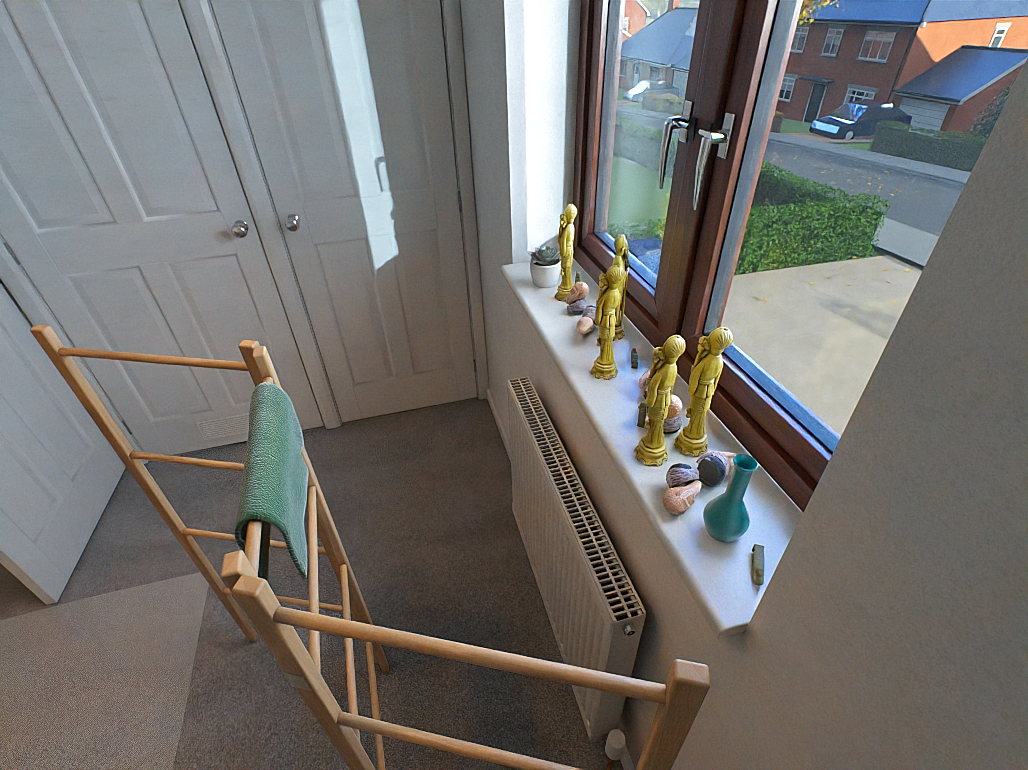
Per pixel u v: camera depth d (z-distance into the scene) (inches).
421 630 66.07
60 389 77.78
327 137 69.96
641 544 38.93
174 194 69.26
